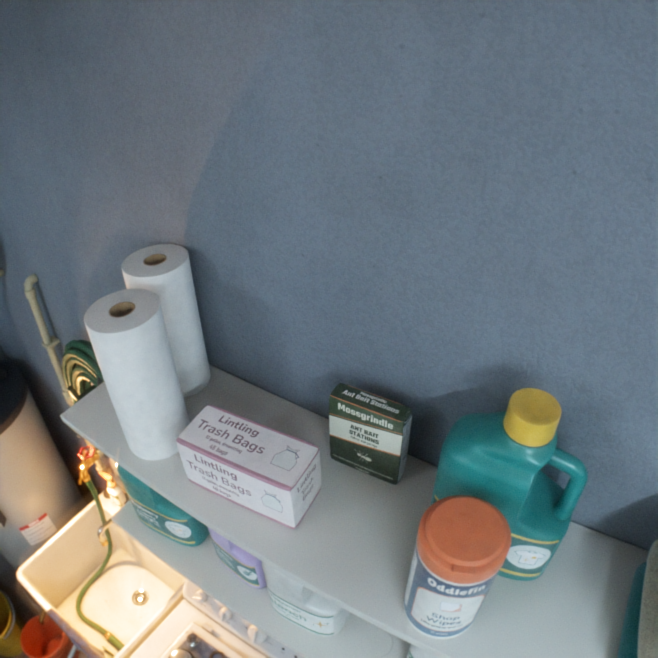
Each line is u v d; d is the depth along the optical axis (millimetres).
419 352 771
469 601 553
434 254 672
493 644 612
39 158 1107
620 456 657
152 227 981
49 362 1764
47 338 1541
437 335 737
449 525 550
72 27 817
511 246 604
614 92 445
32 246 1363
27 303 1610
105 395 1028
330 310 829
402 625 646
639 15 390
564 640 603
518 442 578
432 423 832
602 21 413
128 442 890
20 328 1791
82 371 1305
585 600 648
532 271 605
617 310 563
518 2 449
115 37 774
